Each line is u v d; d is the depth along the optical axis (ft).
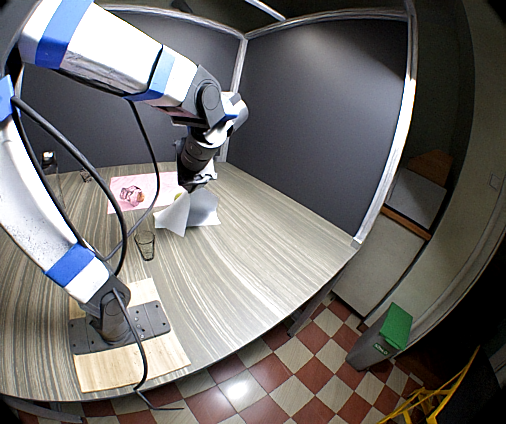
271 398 1.896
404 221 2.585
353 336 3.131
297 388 2.078
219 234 1.772
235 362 2.520
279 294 1.229
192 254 1.443
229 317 0.994
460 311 2.938
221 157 4.323
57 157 2.022
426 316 1.895
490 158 0.923
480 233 1.198
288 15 5.462
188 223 1.824
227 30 2.711
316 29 1.866
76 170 2.405
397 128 1.414
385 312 2.543
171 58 0.430
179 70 0.476
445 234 1.837
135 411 1.122
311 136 2.488
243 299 1.143
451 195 1.771
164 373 0.561
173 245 1.485
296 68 2.392
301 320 2.897
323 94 2.167
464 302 3.284
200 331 0.864
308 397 1.883
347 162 2.119
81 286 0.393
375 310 3.055
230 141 4.170
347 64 1.739
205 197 1.587
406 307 2.382
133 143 2.994
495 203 0.915
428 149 3.557
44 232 0.273
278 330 3.300
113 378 0.421
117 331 0.569
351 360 2.419
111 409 0.936
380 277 3.065
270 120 3.076
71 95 1.735
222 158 4.347
